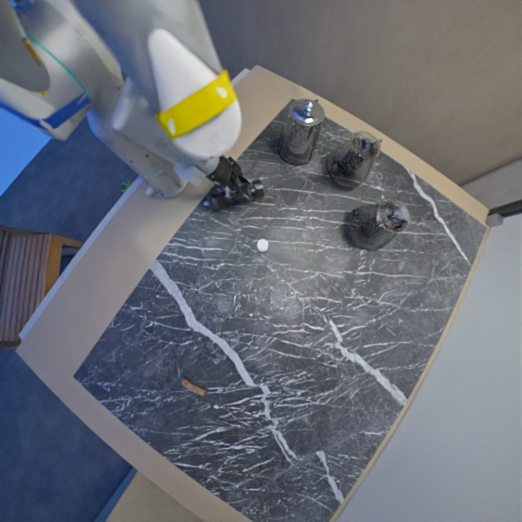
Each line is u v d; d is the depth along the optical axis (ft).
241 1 2.488
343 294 1.741
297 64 2.923
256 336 1.682
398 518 1.104
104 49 0.752
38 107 0.653
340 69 2.620
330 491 1.455
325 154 1.974
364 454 1.507
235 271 1.772
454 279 1.764
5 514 3.401
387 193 1.908
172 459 1.498
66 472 3.601
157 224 1.851
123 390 1.591
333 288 1.750
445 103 2.177
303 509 1.429
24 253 2.945
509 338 1.212
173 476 1.480
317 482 1.469
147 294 1.734
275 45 2.832
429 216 1.872
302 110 1.411
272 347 1.667
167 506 1.905
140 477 2.013
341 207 1.876
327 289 1.749
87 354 1.646
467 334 1.509
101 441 3.735
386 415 1.562
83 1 0.310
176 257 1.790
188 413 1.567
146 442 1.519
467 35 1.578
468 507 0.881
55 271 3.068
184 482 1.472
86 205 4.637
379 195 1.903
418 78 2.142
